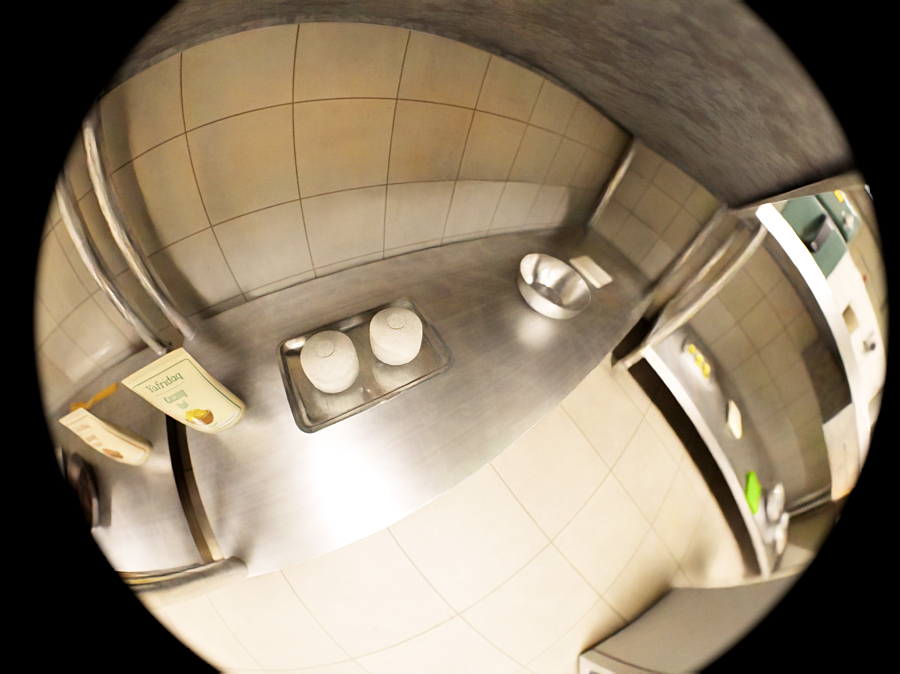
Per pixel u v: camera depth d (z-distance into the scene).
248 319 0.421
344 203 0.475
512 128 0.542
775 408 0.510
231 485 0.230
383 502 0.303
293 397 0.351
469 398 0.451
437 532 0.425
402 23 0.210
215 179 0.249
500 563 0.394
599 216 1.132
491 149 0.572
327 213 0.467
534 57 0.308
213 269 0.358
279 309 0.459
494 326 0.577
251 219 0.357
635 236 1.053
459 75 0.358
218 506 0.196
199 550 0.123
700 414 0.555
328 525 0.255
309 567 0.290
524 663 0.178
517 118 0.520
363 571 0.324
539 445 0.612
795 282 0.355
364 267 0.597
